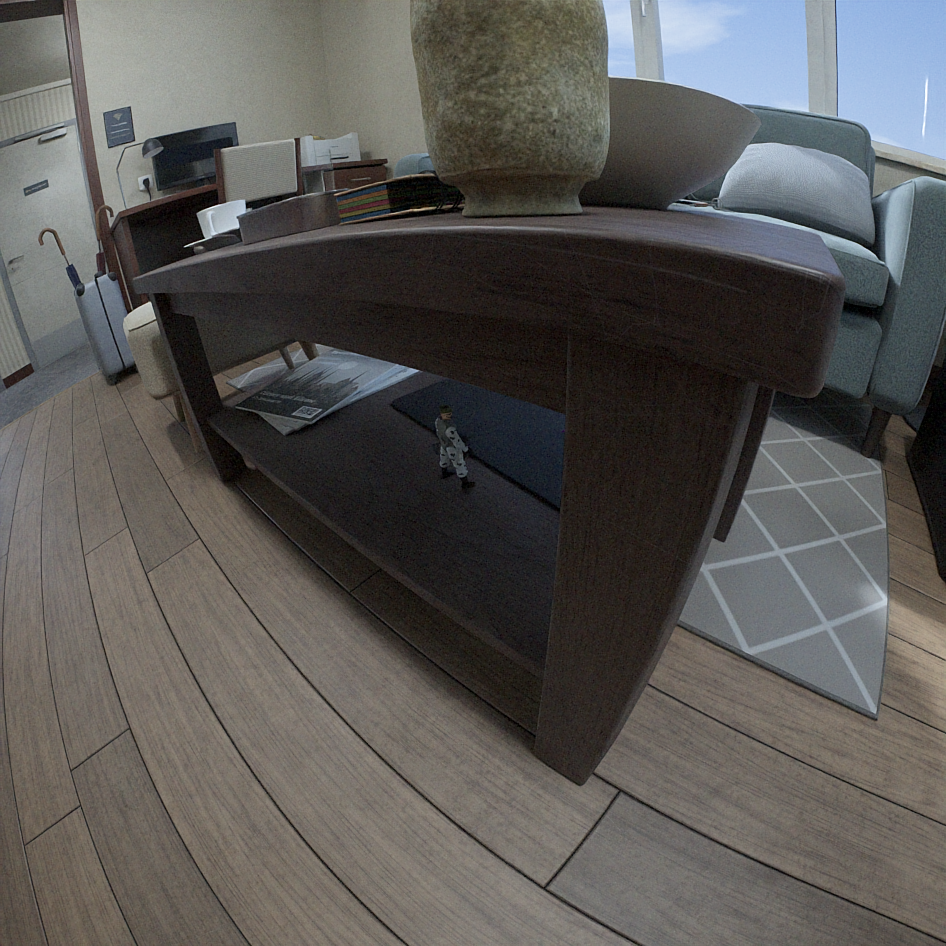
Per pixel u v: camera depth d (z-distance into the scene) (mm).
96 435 1104
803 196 620
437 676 458
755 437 463
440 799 343
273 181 1488
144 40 1100
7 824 226
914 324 467
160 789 325
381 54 1687
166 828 290
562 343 162
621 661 202
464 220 136
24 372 2482
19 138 1555
